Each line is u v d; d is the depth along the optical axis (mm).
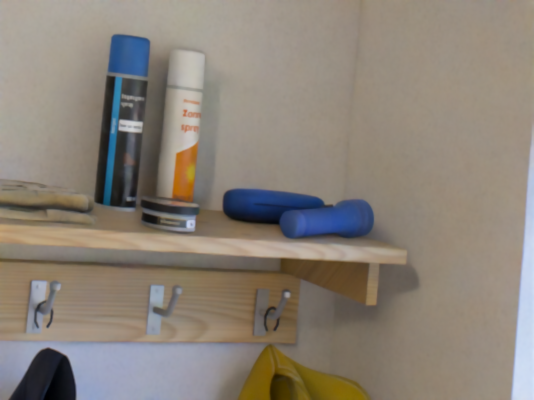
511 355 1190
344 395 1327
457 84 1321
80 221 1083
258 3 1440
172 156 1306
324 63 1492
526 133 1207
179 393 1379
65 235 1046
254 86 1437
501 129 1243
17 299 1253
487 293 1234
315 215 1229
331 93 1498
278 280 1430
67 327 1283
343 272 1322
